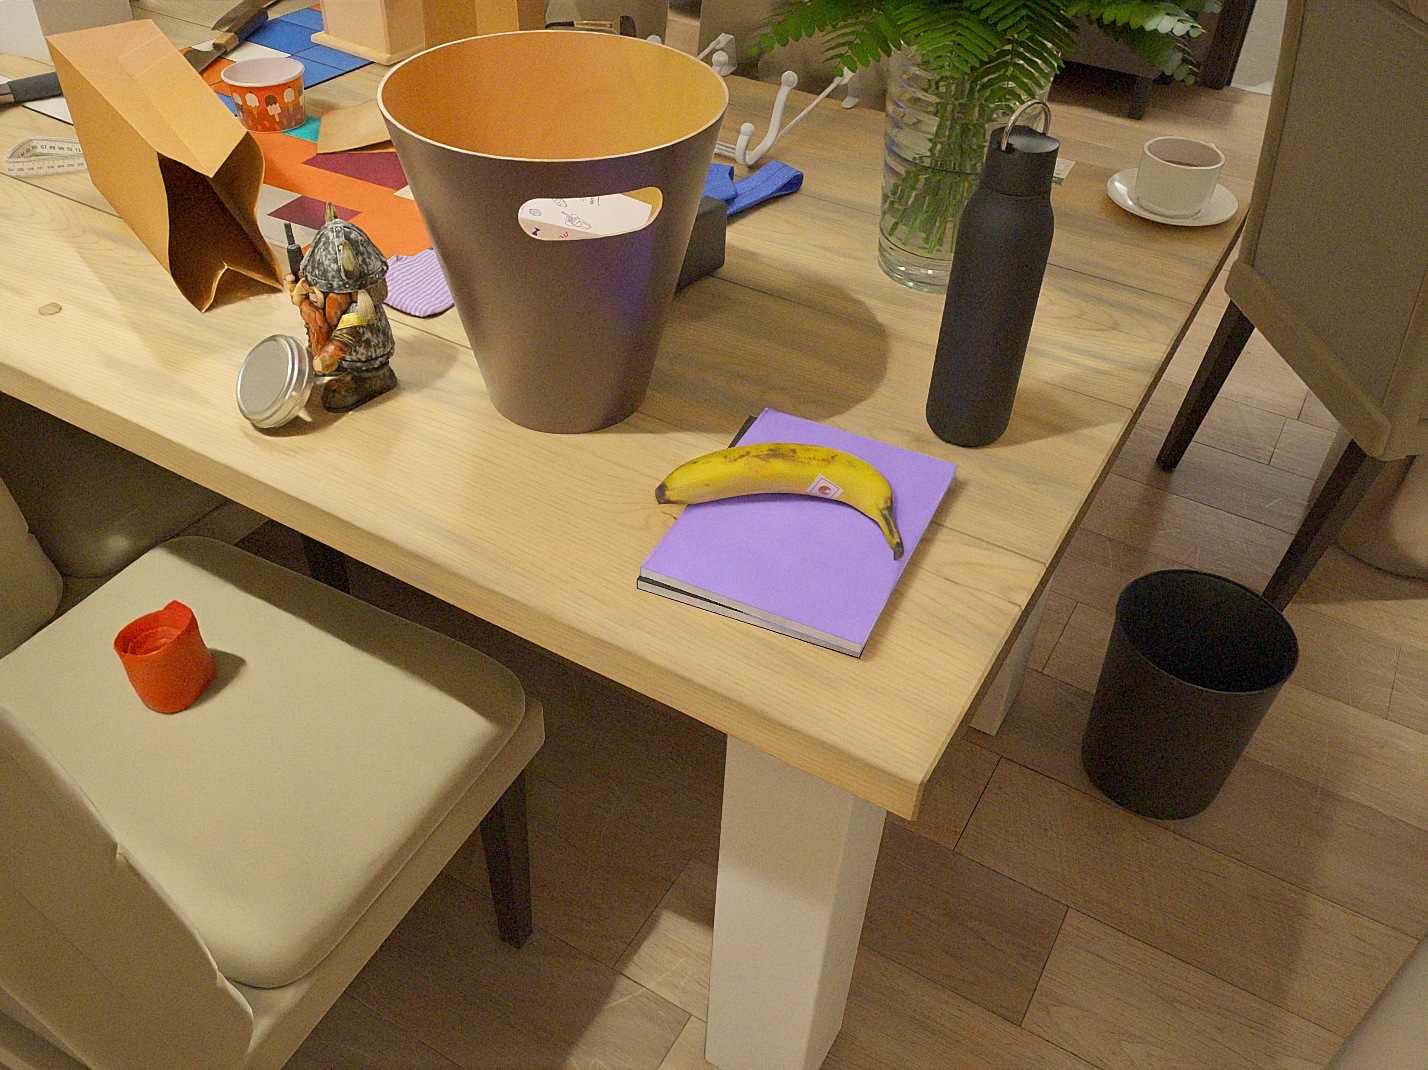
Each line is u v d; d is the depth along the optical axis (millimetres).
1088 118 3660
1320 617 2026
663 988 1479
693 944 1526
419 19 1682
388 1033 1424
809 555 899
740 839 1122
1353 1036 945
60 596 1323
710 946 1525
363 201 1350
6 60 1631
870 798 799
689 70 980
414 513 948
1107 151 3475
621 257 898
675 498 923
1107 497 2252
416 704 1185
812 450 935
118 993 797
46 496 1407
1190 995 1499
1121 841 1670
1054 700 1862
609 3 1836
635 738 1774
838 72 988
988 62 971
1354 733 1834
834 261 1288
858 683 829
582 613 871
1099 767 1715
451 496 965
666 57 994
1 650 1285
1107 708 1658
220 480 1005
